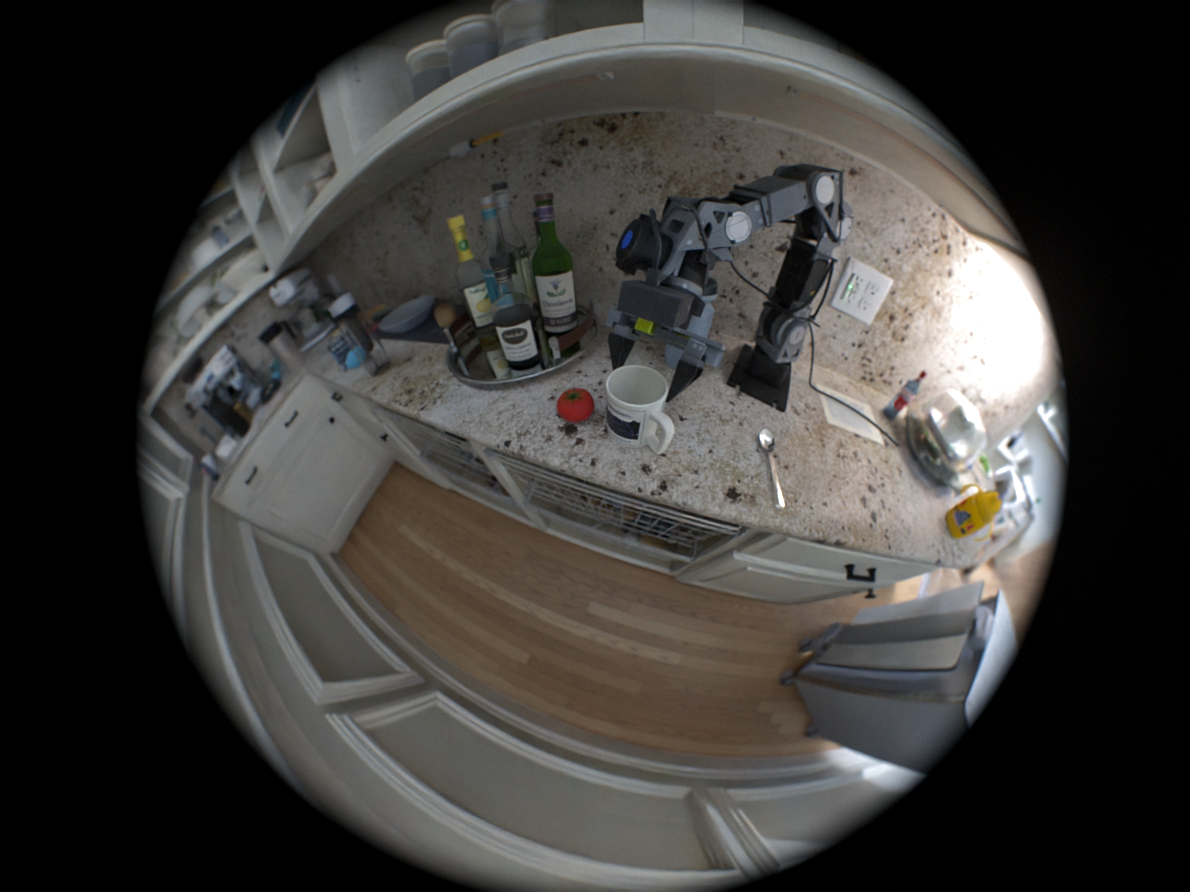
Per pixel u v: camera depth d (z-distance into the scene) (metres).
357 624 0.598
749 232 0.203
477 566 1.086
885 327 0.338
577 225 0.462
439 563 1.081
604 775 0.377
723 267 0.437
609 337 0.336
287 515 0.671
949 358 0.261
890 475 0.313
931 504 0.260
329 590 0.650
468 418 0.419
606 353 0.513
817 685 0.489
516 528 1.208
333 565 0.872
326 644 0.376
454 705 0.499
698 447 0.370
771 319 0.352
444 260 0.617
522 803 0.209
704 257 0.239
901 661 0.240
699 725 0.629
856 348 0.416
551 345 0.425
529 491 0.801
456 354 0.529
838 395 0.440
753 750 0.499
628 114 0.235
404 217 0.494
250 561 0.322
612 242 0.476
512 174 0.378
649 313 0.230
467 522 1.221
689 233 0.205
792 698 0.619
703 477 0.340
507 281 0.372
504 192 0.360
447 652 0.822
